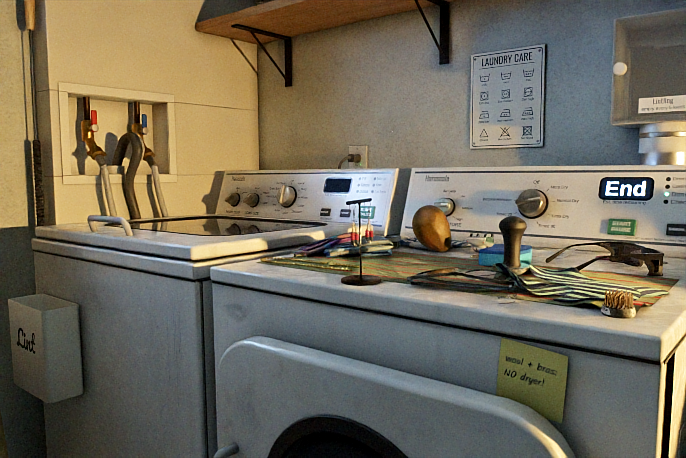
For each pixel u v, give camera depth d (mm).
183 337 1045
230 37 1940
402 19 1660
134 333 1155
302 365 784
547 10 1394
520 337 629
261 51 2046
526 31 1431
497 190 1274
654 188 1074
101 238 1215
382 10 1632
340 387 742
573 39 1360
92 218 1256
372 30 1731
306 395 783
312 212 1608
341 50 1813
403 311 722
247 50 2024
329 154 1880
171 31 1785
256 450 862
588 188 1151
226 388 897
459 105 1566
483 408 614
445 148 1605
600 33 1320
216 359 986
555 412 609
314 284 819
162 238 1137
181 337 1049
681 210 1037
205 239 1114
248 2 2014
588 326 580
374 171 1505
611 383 571
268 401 835
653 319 601
